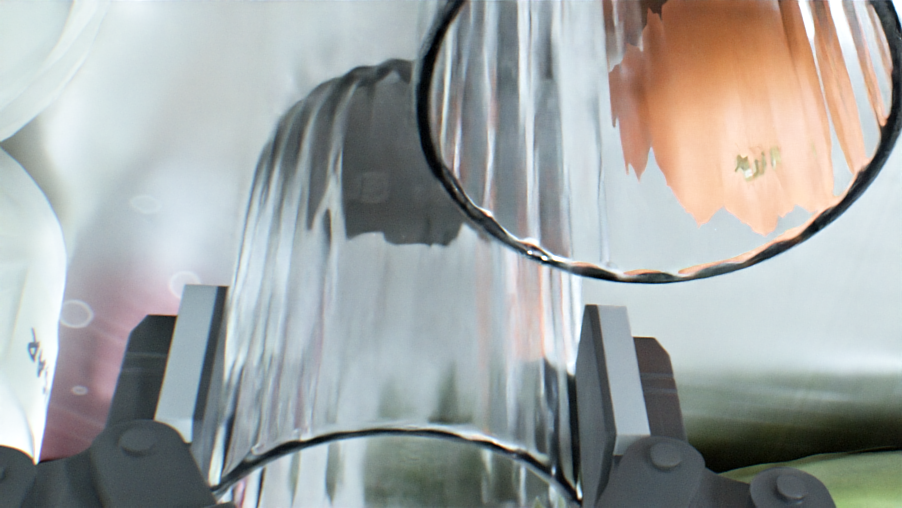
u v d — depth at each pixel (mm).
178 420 242
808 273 388
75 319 372
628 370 271
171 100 339
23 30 247
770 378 409
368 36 335
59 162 345
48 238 341
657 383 276
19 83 236
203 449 248
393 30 335
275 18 330
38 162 345
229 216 359
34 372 317
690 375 405
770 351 403
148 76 335
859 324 401
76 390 386
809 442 425
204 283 370
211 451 265
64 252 352
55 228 346
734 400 412
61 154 344
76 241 359
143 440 233
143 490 227
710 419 415
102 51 330
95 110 339
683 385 407
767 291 390
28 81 234
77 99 336
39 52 237
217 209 358
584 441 278
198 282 370
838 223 380
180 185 353
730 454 424
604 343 277
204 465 252
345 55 337
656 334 395
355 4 330
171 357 254
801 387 412
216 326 263
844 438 425
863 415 421
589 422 274
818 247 384
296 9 329
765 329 398
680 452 251
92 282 366
